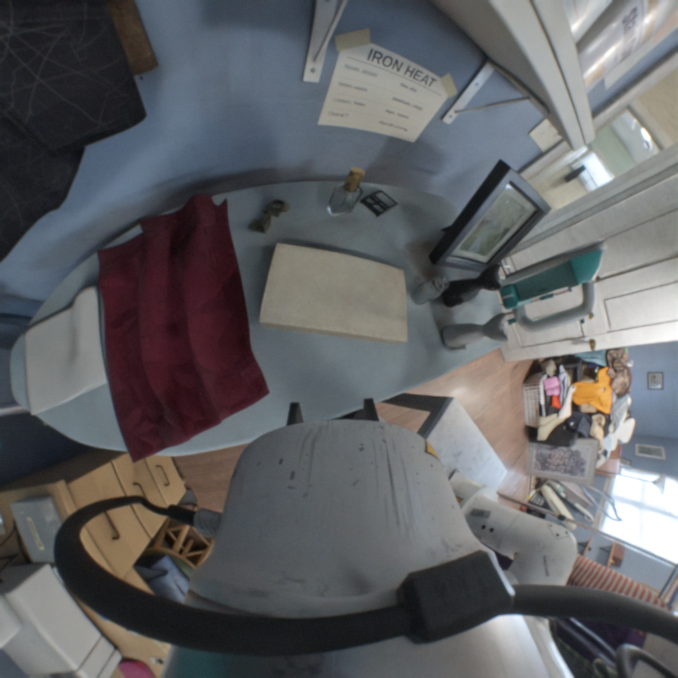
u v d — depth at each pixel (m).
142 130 0.096
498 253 0.315
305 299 0.239
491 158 0.297
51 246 0.123
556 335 1.045
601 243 0.161
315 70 0.109
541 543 0.120
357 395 0.267
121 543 0.213
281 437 0.059
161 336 0.184
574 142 0.092
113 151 0.094
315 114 0.189
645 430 1.278
